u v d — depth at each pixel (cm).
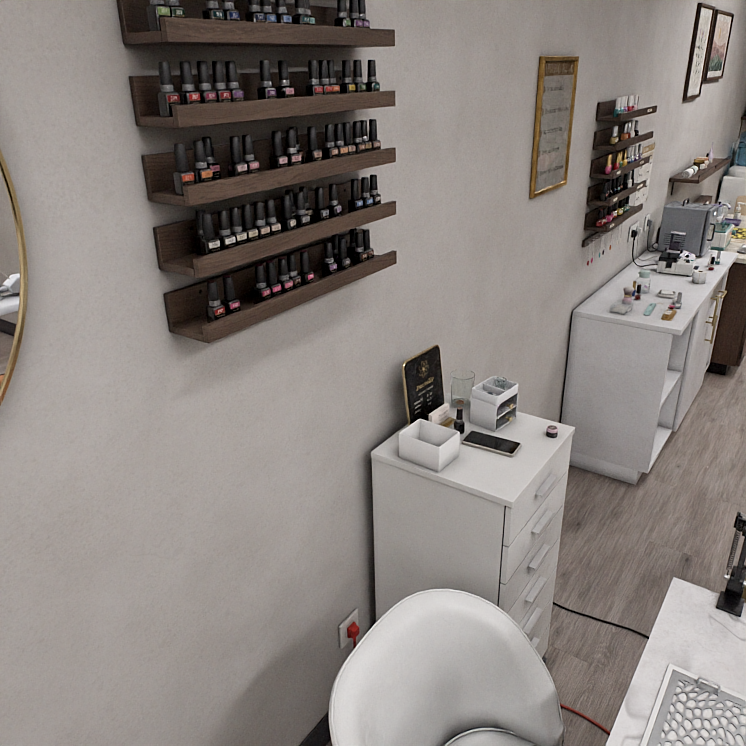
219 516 135.9
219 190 104.1
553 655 224.0
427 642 138.8
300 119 129.7
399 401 187.6
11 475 96.7
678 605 136.5
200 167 103.3
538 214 242.6
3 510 96.9
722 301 403.2
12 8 83.1
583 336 301.7
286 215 121.7
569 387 314.8
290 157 119.1
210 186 102.5
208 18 99.5
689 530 282.0
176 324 114.1
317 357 151.4
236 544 142.3
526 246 239.9
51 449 101.1
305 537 163.6
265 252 115.6
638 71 304.5
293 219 122.5
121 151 99.7
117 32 95.1
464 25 171.8
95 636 116.2
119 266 103.8
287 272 124.9
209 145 108.3
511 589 169.3
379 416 180.3
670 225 379.5
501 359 244.1
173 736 139.2
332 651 187.7
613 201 282.6
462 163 187.2
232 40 99.8
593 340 299.6
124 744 127.9
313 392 153.1
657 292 321.3
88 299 100.7
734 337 406.5
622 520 289.1
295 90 125.2
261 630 157.0
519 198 225.3
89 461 107.2
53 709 112.2
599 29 252.0
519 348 257.0
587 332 299.9
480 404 183.0
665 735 109.9
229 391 130.2
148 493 118.9
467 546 167.1
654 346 284.8
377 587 193.4
